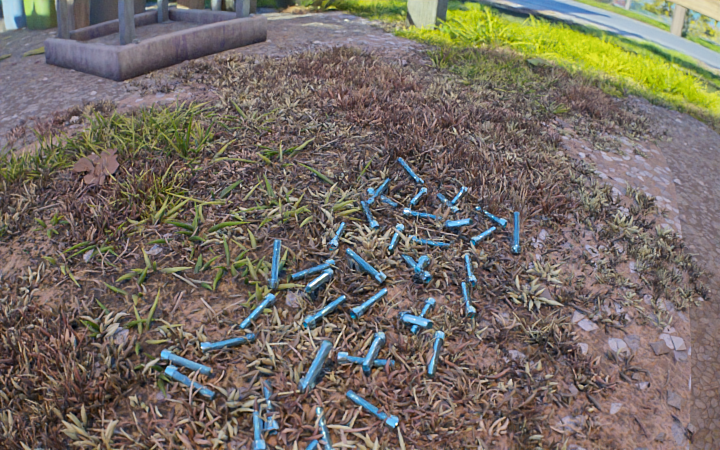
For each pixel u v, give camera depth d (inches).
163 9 45.58
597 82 41.40
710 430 9.26
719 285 15.01
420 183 19.31
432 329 12.41
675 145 29.74
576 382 11.04
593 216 18.71
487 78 35.79
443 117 25.65
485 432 9.84
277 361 11.08
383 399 10.46
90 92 28.28
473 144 23.78
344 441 9.24
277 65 32.30
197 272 13.78
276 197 17.78
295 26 50.73
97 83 30.12
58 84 30.35
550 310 13.55
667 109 39.97
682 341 12.08
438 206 18.15
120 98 27.42
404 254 15.03
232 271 13.90
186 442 8.56
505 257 15.53
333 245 15.09
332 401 10.18
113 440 8.51
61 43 33.46
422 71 36.10
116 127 21.05
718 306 13.87
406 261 14.88
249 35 40.33
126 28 29.70
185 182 18.12
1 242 13.54
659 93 45.55
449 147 22.37
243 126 23.34
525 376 11.26
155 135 21.36
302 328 12.10
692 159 27.71
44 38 50.72
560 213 18.43
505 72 38.49
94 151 19.94
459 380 11.02
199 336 11.43
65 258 13.39
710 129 37.16
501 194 18.63
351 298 13.41
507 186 19.80
